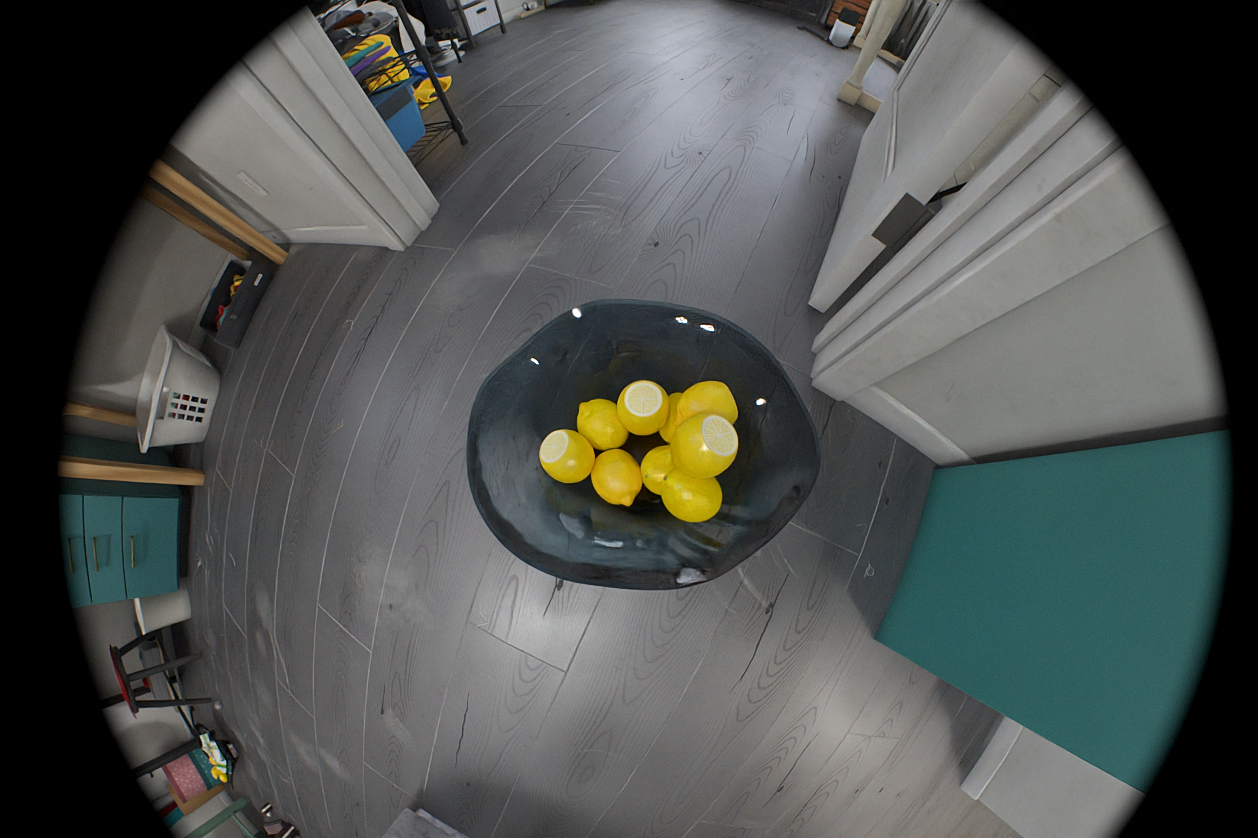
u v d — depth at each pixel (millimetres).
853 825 460
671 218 520
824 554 493
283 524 490
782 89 560
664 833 465
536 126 539
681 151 532
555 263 514
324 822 437
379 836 446
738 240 518
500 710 479
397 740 471
